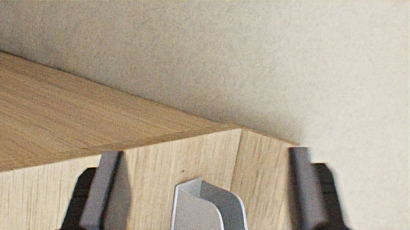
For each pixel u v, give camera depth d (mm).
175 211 708
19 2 1172
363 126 728
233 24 842
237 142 798
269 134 783
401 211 702
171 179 692
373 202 726
